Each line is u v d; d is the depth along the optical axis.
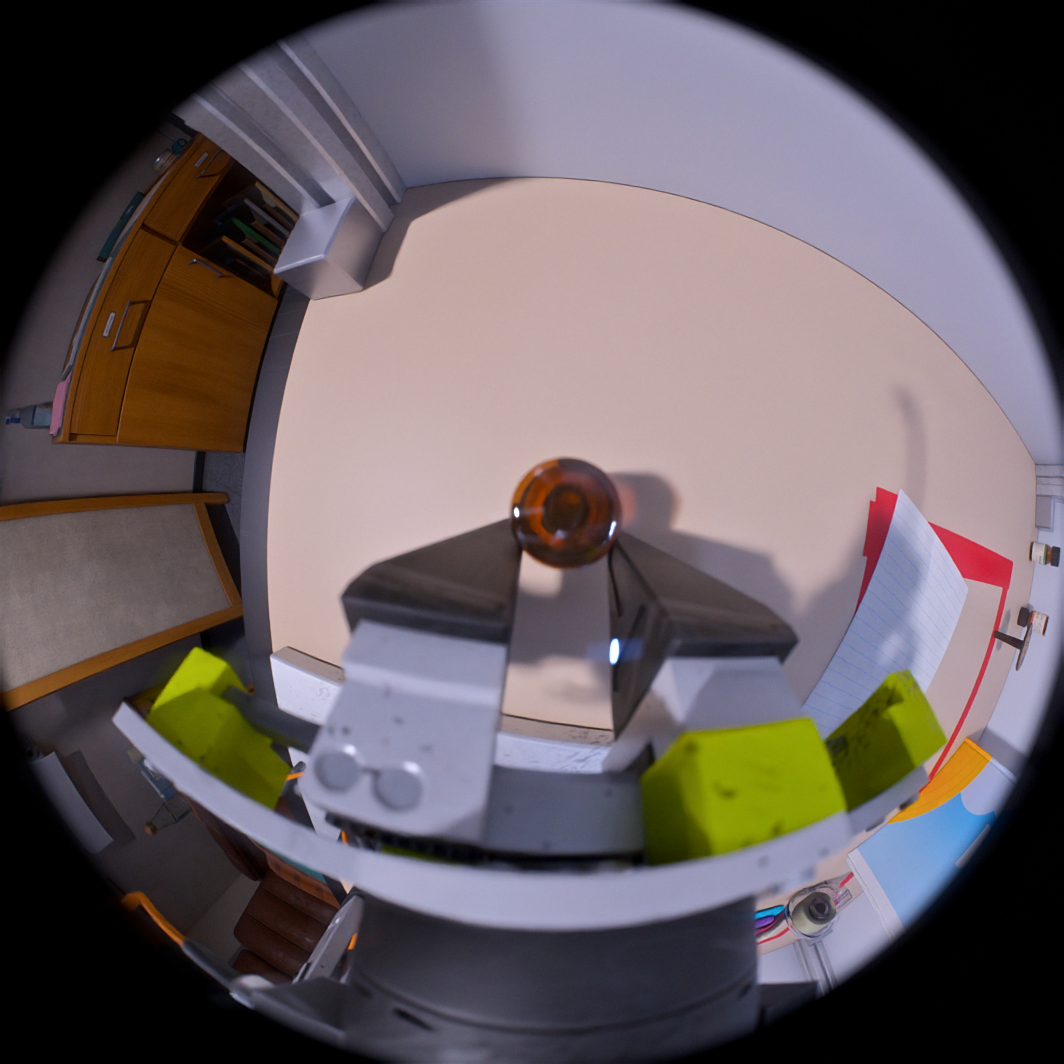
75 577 0.327
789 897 0.141
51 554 0.250
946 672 0.109
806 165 0.052
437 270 0.130
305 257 0.100
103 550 0.450
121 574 0.498
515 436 0.133
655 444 0.128
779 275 0.110
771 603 0.127
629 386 0.127
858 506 0.117
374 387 0.138
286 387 0.144
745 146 0.060
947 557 0.106
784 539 0.124
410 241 0.129
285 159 0.060
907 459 0.109
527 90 0.058
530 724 0.139
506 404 0.133
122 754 0.480
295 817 0.186
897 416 0.107
